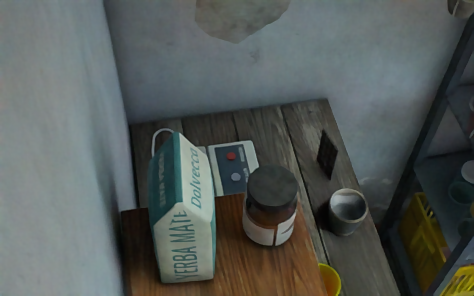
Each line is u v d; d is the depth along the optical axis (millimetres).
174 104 1514
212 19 1315
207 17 1308
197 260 750
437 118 1729
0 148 276
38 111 378
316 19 1376
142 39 1323
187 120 1544
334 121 1555
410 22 1442
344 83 1577
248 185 761
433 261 1961
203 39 1358
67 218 431
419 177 1895
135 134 1513
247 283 805
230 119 1550
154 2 1249
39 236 332
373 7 1380
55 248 372
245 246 838
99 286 553
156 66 1397
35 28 408
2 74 299
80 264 461
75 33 642
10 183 285
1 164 274
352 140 1795
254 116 1558
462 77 1653
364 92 1623
